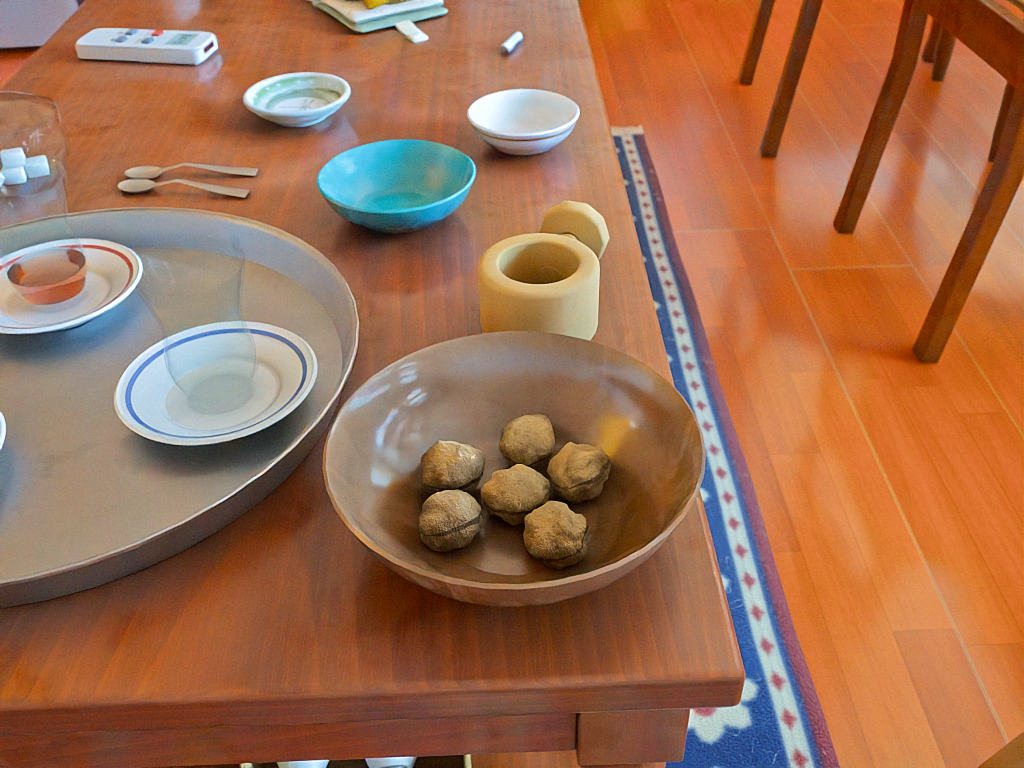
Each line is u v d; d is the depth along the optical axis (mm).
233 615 474
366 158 796
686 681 444
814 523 1133
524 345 556
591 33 2405
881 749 912
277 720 451
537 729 508
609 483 527
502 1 1181
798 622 1025
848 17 2458
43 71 1033
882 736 922
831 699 954
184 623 471
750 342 1407
